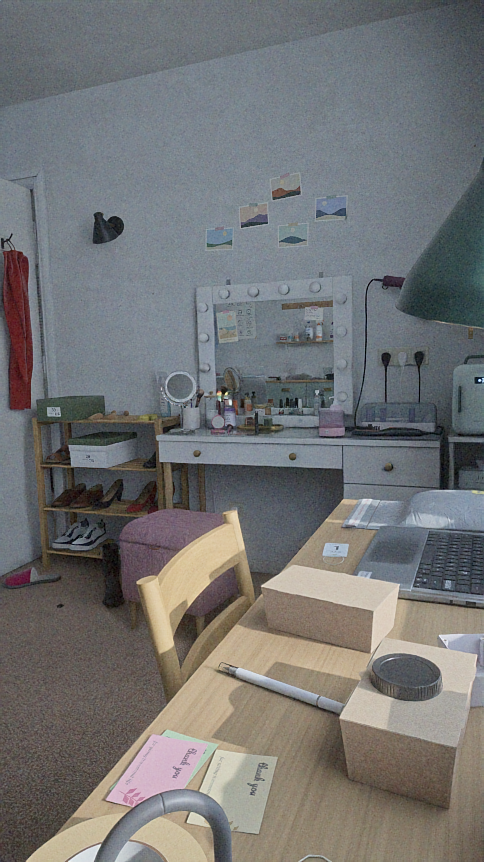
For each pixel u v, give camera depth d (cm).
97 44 262.3
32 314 325.2
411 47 247.6
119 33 254.1
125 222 305.3
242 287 281.1
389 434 231.0
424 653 57.4
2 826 140.6
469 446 254.6
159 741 53.9
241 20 247.1
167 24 248.4
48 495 339.8
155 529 228.2
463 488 234.7
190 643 228.3
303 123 267.1
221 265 289.4
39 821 141.8
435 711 48.1
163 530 226.4
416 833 42.9
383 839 42.5
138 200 301.1
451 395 258.7
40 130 316.7
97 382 323.3
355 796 46.7
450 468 228.6
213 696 61.1
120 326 313.8
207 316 289.3
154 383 310.7
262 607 82.5
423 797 45.8
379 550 99.9
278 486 292.8
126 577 236.7
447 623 75.9
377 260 262.9
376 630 69.3
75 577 302.2
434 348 258.8
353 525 117.3
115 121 300.3
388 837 42.7
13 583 288.9
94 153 306.8
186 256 295.4
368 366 270.0
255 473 296.4
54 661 217.7
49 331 327.4
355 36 254.8
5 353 306.2
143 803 21.1
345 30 256.0
